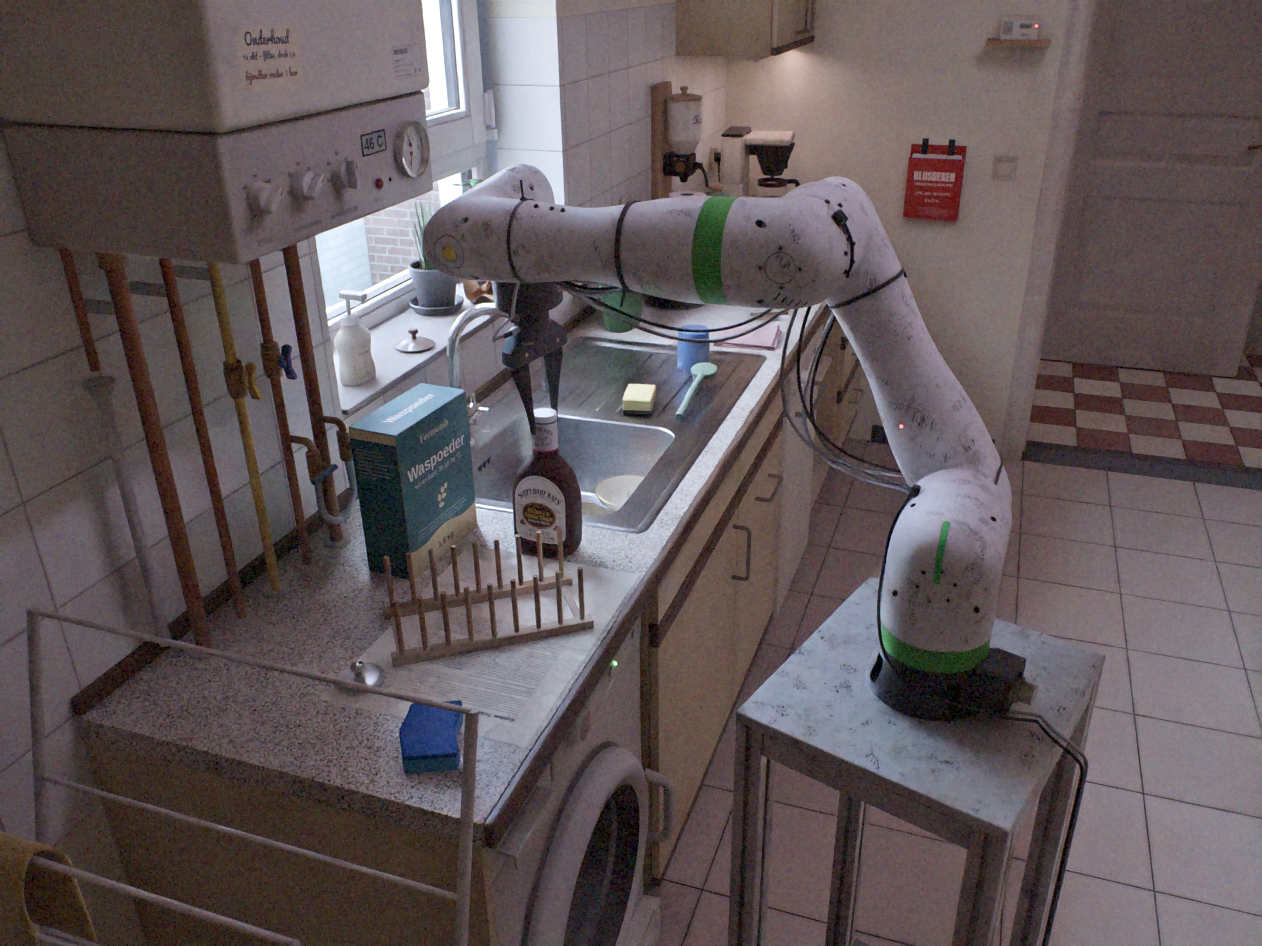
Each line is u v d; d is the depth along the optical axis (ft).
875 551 11.294
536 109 8.232
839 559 11.153
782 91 12.381
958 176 11.964
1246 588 10.563
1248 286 15.152
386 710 4.406
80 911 2.986
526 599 5.161
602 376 7.954
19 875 2.763
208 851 4.497
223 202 3.528
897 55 11.806
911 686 4.151
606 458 7.236
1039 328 12.515
